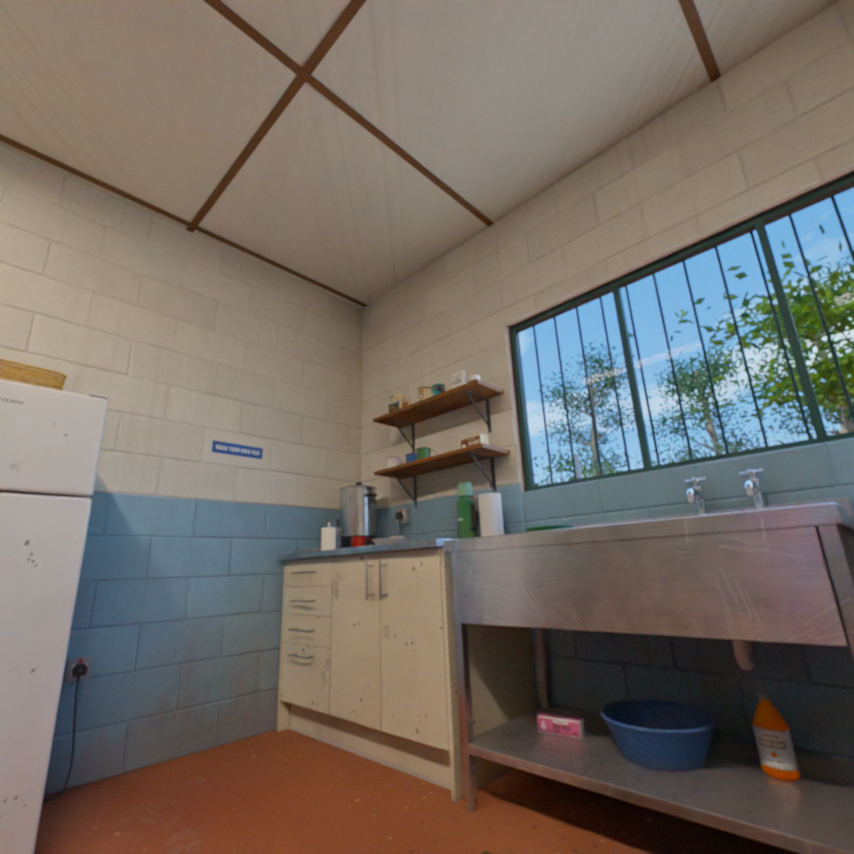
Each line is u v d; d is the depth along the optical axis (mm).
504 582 1628
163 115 2105
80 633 2015
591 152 2383
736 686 1618
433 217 2779
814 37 1805
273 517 2769
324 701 2251
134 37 1799
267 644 2575
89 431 1670
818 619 1044
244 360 2871
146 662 2160
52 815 1672
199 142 2242
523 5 1747
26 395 1566
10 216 2178
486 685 1895
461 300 2926
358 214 2732
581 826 1465
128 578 2185
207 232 2814
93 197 2457
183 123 2146
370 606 2141
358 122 2166
